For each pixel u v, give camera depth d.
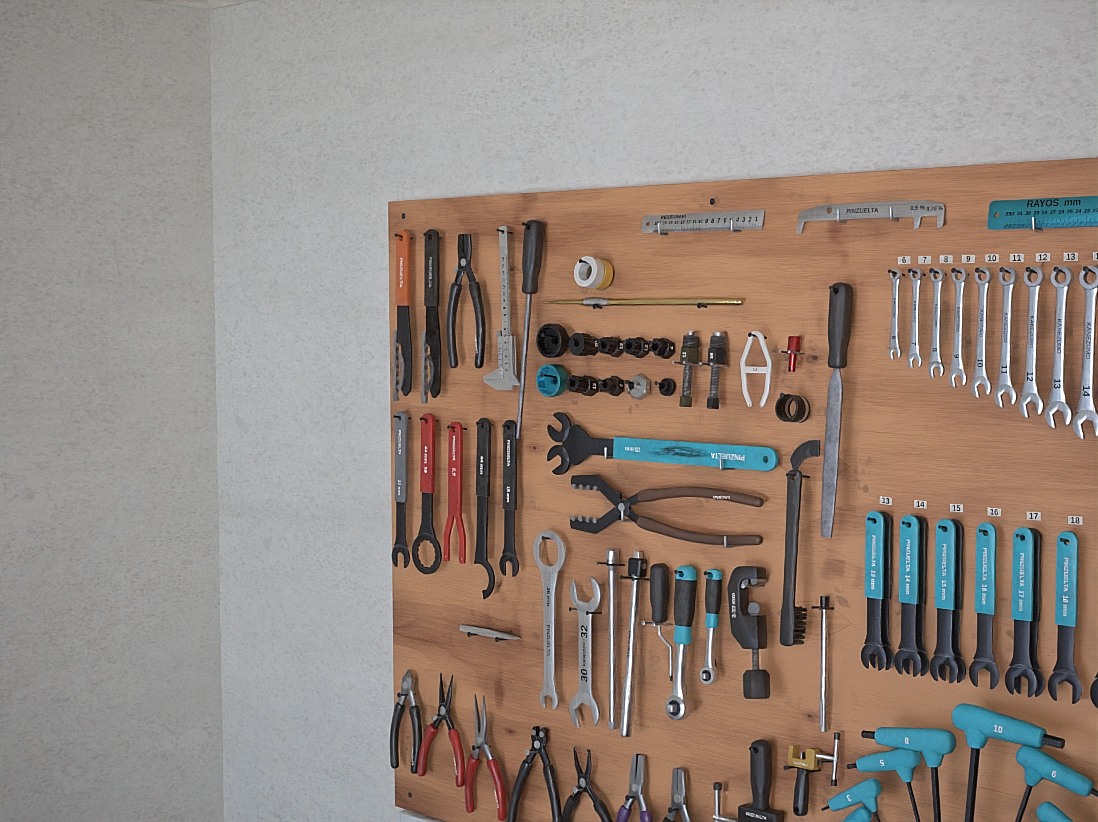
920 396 2.052
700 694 2.306
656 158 2.333
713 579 2.253
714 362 2.227
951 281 2.016
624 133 2.369
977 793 2.028
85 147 2.833
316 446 2.860
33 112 2.762
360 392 2.776
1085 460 1.914
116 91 2.871
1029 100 1.956
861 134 2.110
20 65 2.742
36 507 2.795
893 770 2.105
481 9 2.545
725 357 2.239
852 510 2.126
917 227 2.032
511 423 2.491
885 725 2.110
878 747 2.118
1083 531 1.920
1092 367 1.875
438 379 2.588
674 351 2.300
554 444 2.465
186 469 3.004
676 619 2.287
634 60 2.350
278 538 2.943
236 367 2.999
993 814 2.015
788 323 2.177
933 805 2.007
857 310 2.106
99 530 2.882
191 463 3.011
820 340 2.145
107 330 2.877
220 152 2.998
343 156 2.775
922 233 2.039
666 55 2.311
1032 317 1.923
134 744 2.950
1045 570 1.954
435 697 2.665
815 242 2.143
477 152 2.566
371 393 2.758
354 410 2.789
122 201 2.888
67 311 2.821
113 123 2.869
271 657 2.973
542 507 2.488
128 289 2.904
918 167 2.058
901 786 2.099
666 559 2.334
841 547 2.140
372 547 2.776
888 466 2.088
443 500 2.630
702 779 2.311
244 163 2.953
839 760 2.159
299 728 2.930
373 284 2.741
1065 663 1.921
